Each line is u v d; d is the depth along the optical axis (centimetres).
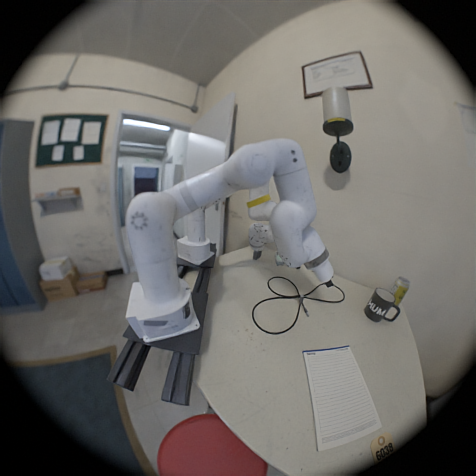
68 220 64.8
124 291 96.3
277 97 60.7
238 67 77.9
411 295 22.5
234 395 11.2
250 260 64.3
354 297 34.4
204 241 52.1
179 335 19.0
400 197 27.9
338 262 51.8
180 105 119.2
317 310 31.7
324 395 8.7
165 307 18.3
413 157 19.8
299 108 53.1
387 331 16.5
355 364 12.3
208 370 15.5
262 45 51.6
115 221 106.7
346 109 24.9
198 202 28.9
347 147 40.4
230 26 36.3
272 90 61.6
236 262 61.2
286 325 27.6
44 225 41.9
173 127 133.3
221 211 101.5
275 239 27.7
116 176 99.9
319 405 7.2
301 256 25.3
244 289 42.4
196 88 121.7
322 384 10.9
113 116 71.4
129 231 14.2
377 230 37.1
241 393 11.6
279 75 53.9
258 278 49.5
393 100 17.2
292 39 34.1
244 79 76.5
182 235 232.5
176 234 269.6
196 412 23.9
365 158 36.5
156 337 16.5
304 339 22.7
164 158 352.6
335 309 30.8
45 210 41.1
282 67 49.9
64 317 34.4
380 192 34.5
